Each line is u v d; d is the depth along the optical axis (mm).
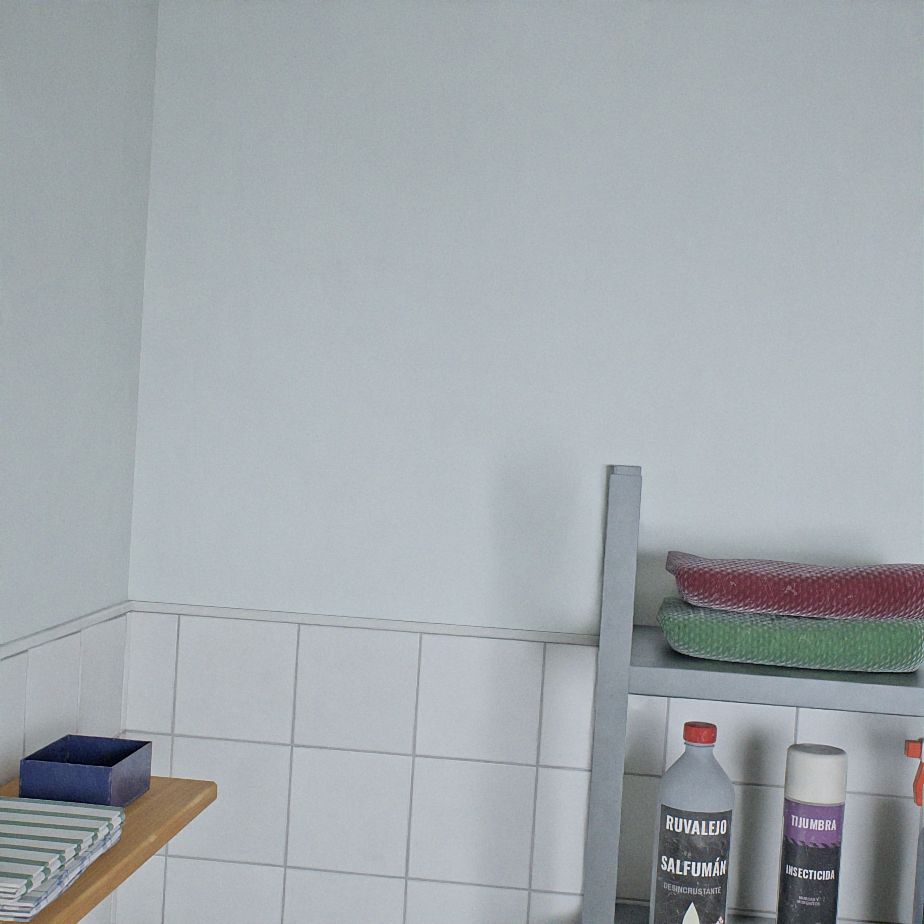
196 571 1910
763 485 1829
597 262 1844
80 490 1733
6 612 1548
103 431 1796
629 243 1839
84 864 1269
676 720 1838
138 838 1379
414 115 1864
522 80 1848
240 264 1893
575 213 1845
